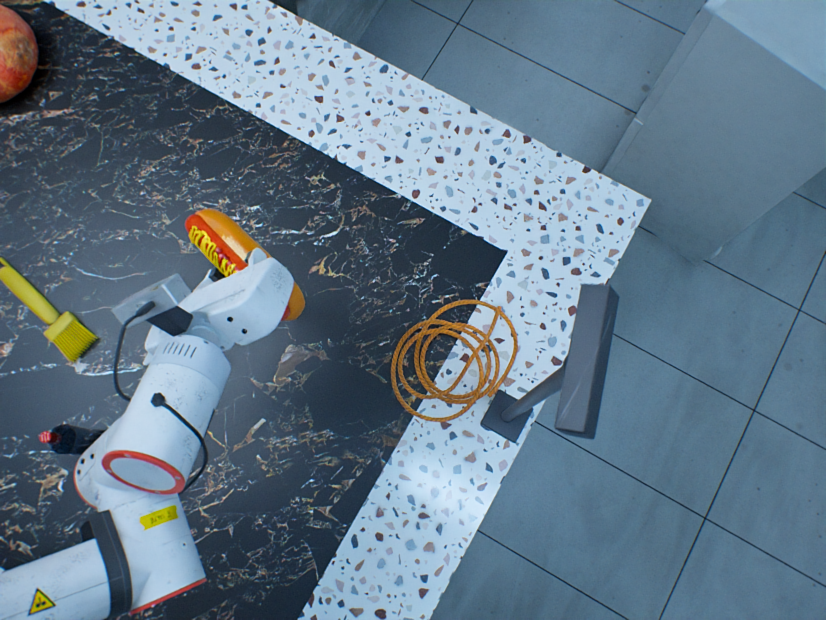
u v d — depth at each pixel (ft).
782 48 3.904
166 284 2.291
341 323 3.621
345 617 3.284
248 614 3.278
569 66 6.693
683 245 6.090
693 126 4.814
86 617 2.177
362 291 3.664
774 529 5.672
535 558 5.607
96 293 3.652
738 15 3.954
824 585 5.573
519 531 5.657
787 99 4.075
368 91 3.956
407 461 3.460
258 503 3.400
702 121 4.714
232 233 2.807
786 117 4.185
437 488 3.429
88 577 2.183
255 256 2.681
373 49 6.725
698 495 5.733
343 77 3.976
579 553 5.618
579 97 6.613
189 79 3.967
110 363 3.563
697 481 5.761
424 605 3.298
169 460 2.134
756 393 5.941
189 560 2.378
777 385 5.958
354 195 3.795
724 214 5.342
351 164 3.846
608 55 6.724
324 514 3.390
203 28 4.048
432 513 3.400
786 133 4.282
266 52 4.012
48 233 3.731
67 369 3.554
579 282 3.689
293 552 3.346
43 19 4.048
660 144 5.220
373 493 3.422
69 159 3.836
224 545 3.352
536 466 5.783
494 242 3.741
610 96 6.617
